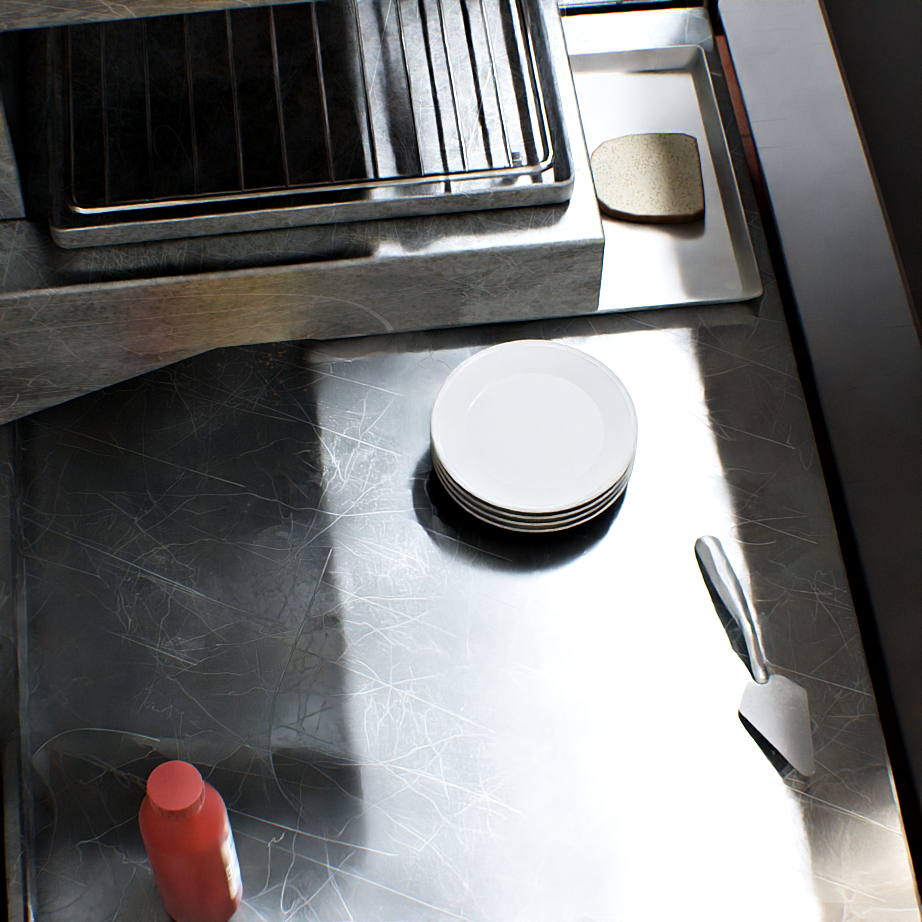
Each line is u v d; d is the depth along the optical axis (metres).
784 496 1.929
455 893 1.737
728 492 1.930
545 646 1.851
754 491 1.931
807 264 2.868
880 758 1.800
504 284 1.482
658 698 1.827
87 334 1.472
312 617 1.863
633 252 2.060
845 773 1.793
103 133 1.466
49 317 1.451
